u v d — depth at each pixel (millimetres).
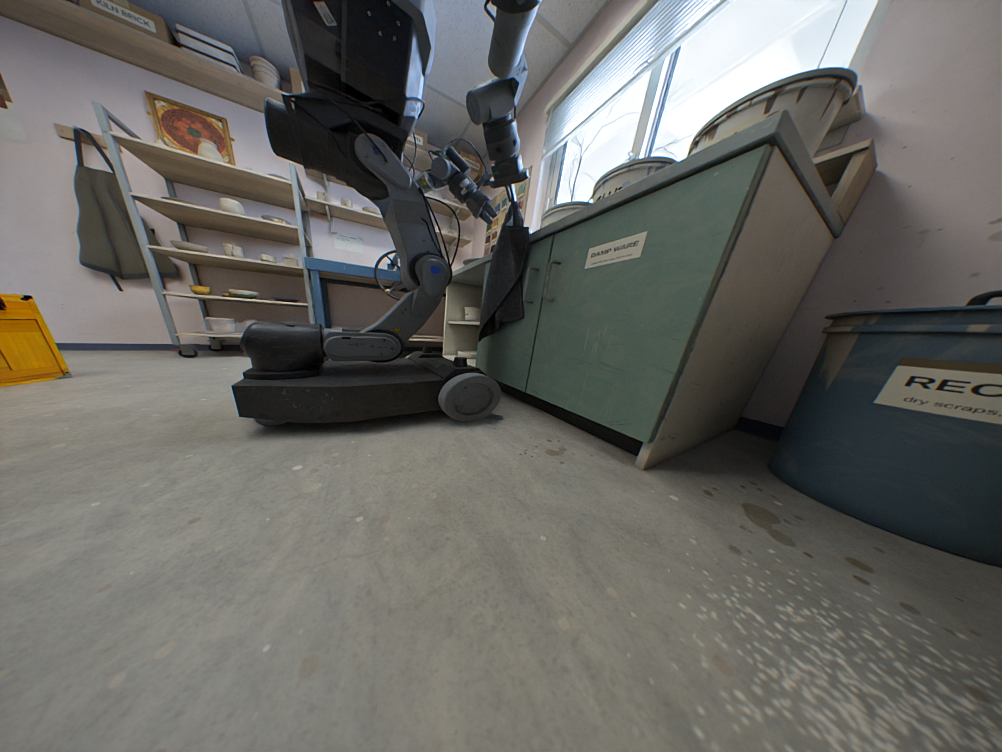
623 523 356
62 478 381
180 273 1518
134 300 1468
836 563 311
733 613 246
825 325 609
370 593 245
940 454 327
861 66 580
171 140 1336
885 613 254
